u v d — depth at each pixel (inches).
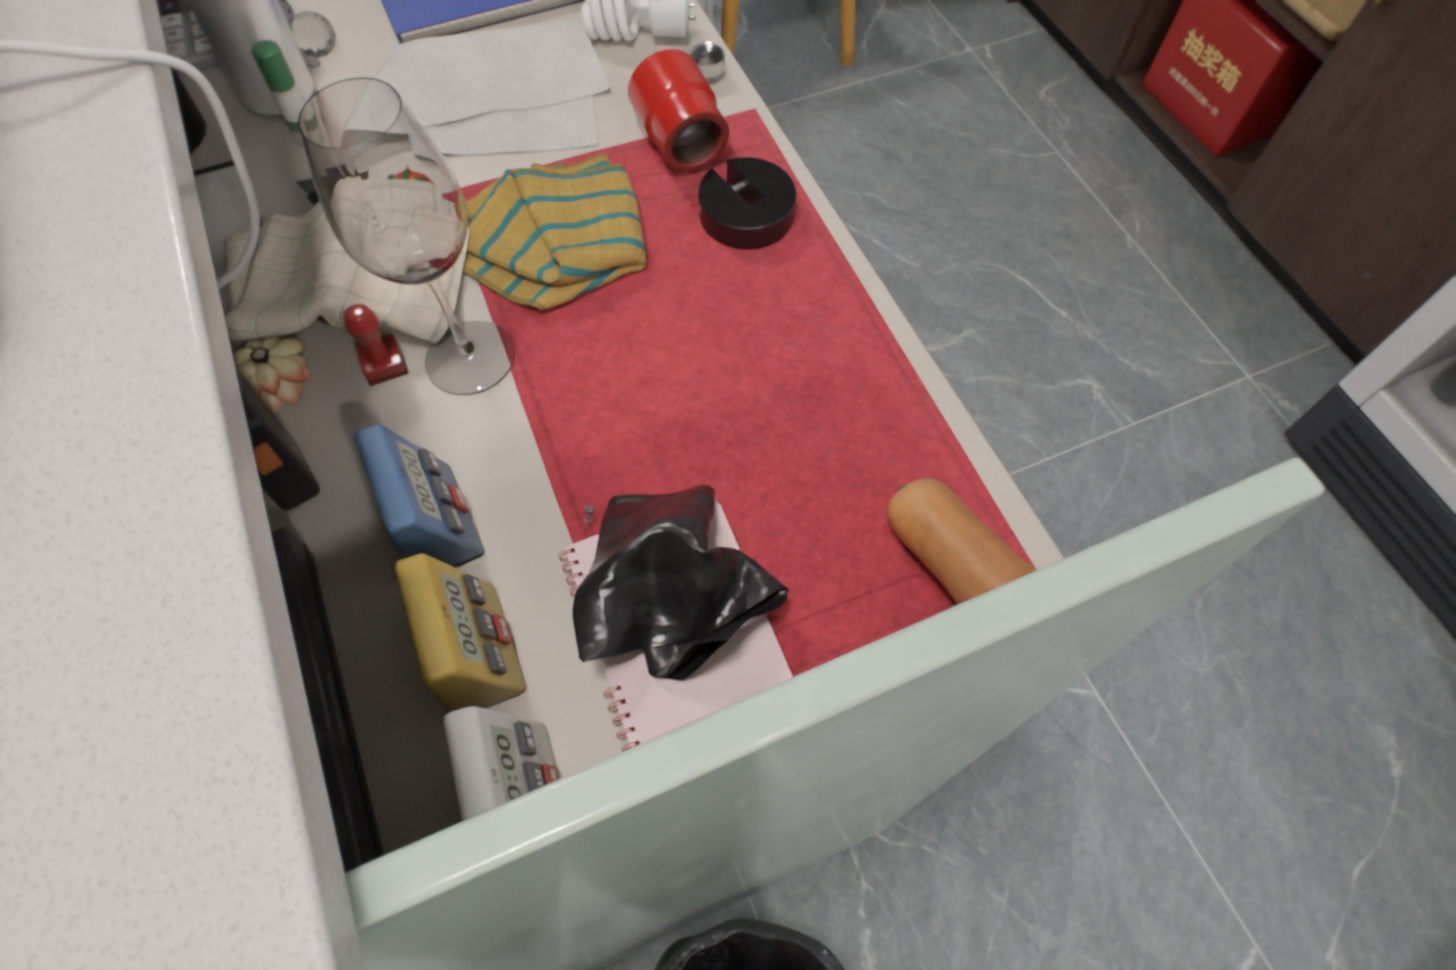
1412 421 52.68
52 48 15.46
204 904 9.82
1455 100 51.52
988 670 14.89
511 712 22.22
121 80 16.11
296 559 22.20
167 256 14.19
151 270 14.05
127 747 10.60
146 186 14.89
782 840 26.22
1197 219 71.90
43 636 11.21
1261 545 58.16
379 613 23.36
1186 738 52.08
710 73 32.90
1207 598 56.30
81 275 13.96
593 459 25.61
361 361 26.39
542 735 21.57
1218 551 14.59
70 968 9.50
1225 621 55.60
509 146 31.52
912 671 12.50
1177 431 62.21
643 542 21.82
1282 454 61.52
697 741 11.96
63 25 16.78
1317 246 62.73
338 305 25.56
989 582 21.88
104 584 11.56
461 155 31.42
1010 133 76.15
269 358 25.60
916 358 27.72
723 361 27.34
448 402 26.52
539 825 11.40
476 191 30.48
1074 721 52.40
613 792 11.62
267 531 12.96
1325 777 51.21
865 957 46.28
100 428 12.66
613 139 31.99
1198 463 61.01
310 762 11.20
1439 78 51.90
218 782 10.43
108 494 12.17
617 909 22.61
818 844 35.13
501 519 24.74
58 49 15.51
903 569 24.22
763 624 22.57
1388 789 50.98
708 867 23.47
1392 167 56.10
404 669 22.67
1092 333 66.13
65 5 17.06
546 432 26.00
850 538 24.62
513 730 20.34
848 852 48.68
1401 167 55.59
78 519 11.98
